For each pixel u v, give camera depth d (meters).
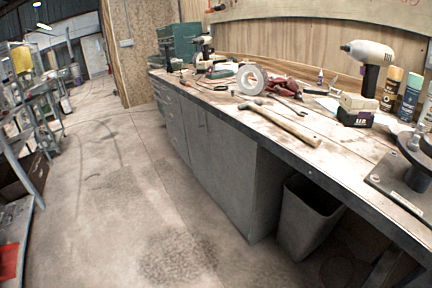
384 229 0.279
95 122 3.089
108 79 6.840
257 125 0.581
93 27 6.830
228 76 1.130
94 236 1.239
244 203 0.982
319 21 0.830
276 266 1.036
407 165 0.360
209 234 1.264
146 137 2.451
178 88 1.019
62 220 1.343
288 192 0.871
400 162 0.372
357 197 0.325
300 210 0.835
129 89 3.330
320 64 0.950
